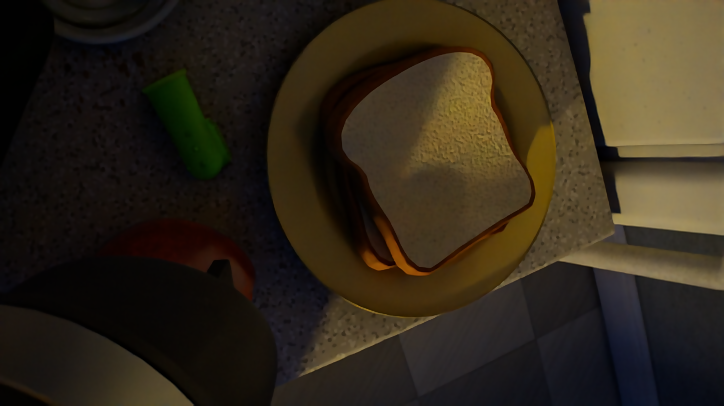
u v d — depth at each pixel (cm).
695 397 147.3
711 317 136.3
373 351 143.9
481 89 42.4
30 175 36.0
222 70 40.0
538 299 159.4
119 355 10.8
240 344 14.6
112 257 16.0
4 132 28.3
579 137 49.9
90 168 37.3
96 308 13.5
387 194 40.7
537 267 48.8
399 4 42.2
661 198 47.8
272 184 39.5
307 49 40.0
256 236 41.1
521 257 46.0
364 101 39.3
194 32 39.3
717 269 48.9
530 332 158.9
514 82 45.6
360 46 41.5
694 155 45.3
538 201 46.5
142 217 38.5
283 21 41.3
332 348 43.1
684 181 45.5
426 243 41.2
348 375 141.9
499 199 43.1
